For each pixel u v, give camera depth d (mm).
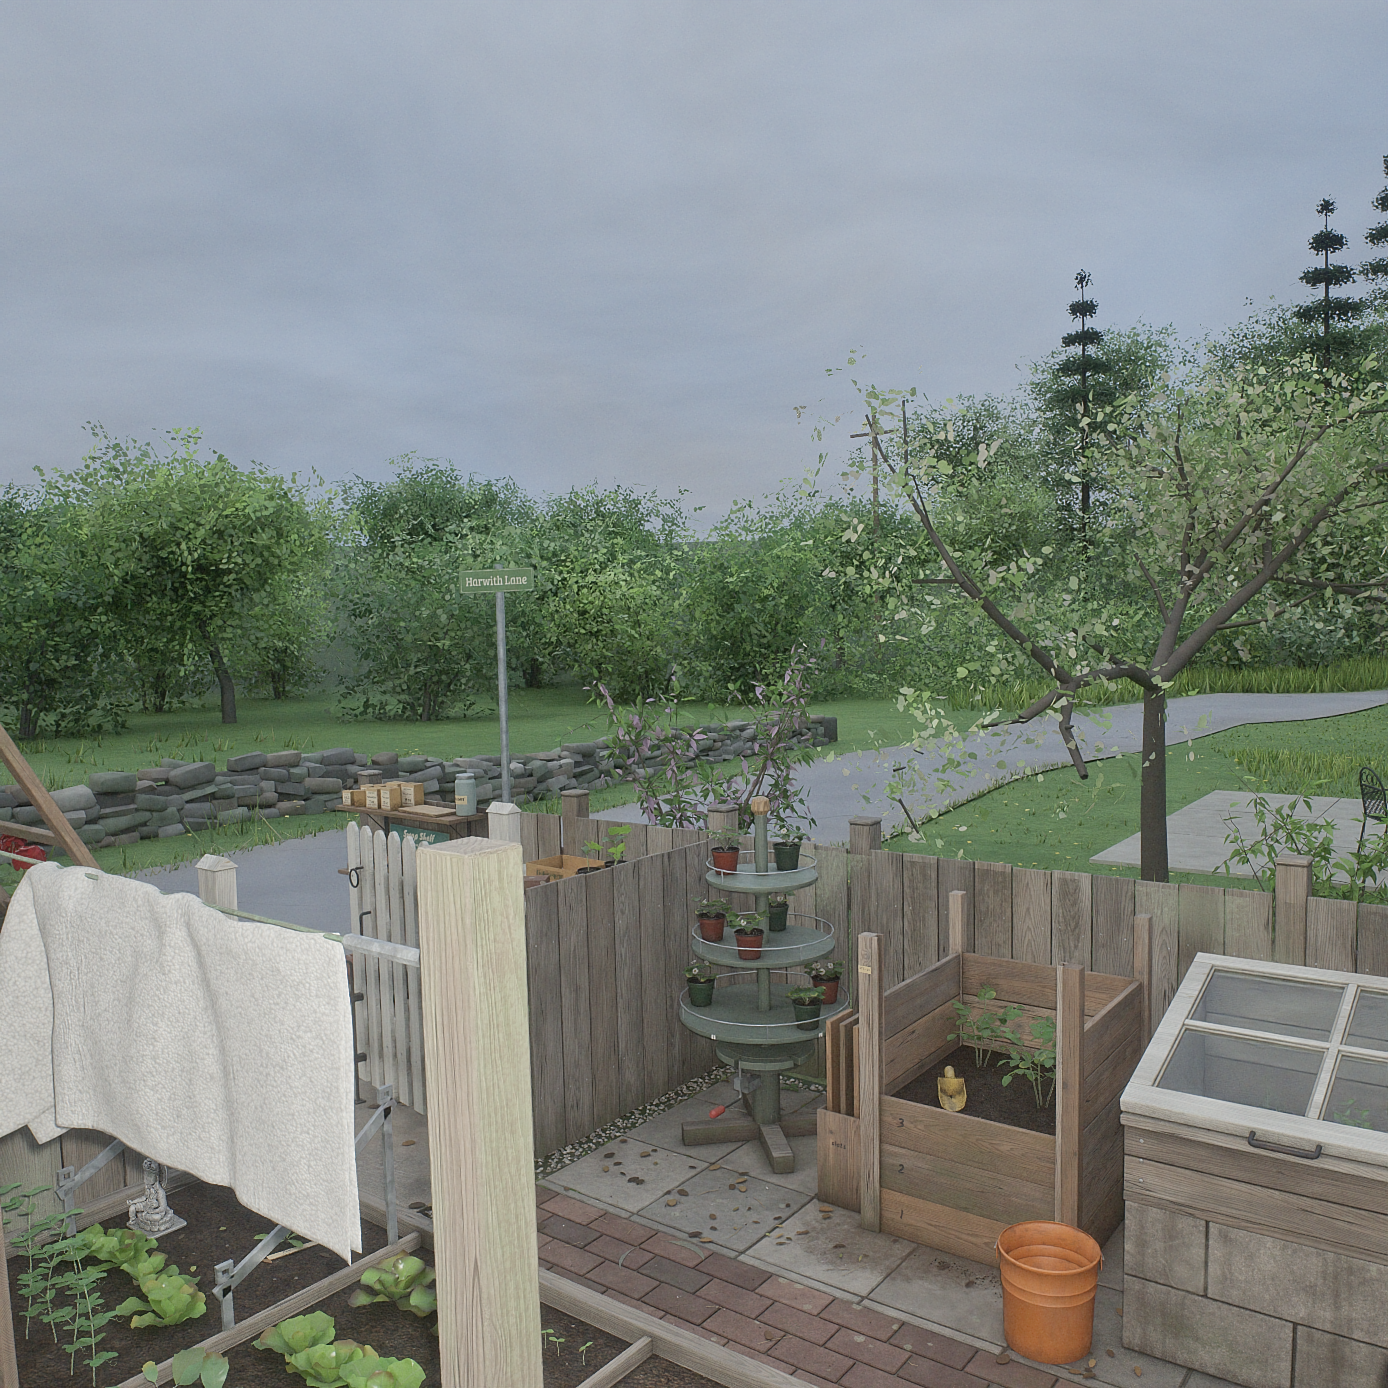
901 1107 3383
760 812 4037
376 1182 3824
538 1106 3887
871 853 4350
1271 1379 2632
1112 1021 3321
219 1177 1176
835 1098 3647
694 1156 3980
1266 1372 2638
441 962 884
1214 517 8710
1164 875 8111
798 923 4564
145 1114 1204
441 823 5451
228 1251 2440
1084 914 3875
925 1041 3704
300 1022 1049
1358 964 3382
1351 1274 2520
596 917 4104
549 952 3919
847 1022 3604
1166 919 3714
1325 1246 2551
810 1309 3063
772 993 4279
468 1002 869
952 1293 3115
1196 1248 2724
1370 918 3357
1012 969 3795
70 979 1269
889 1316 3029
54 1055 1284
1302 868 3475
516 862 901
